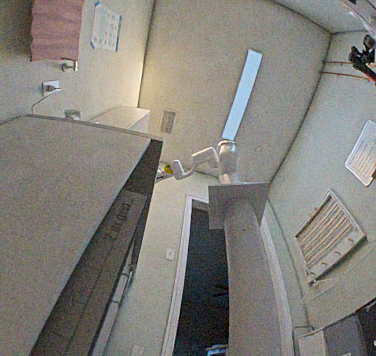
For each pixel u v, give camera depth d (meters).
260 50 1.477
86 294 0.194
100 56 0.997
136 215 0.308
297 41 1.246
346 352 0.349
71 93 0.876
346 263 0.823
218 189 0.580
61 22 0.474
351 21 0.520
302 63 1.380
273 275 1.387
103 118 1.260
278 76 1.585
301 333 0.873
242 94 1.806
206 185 2.382
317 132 1.488
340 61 0.978
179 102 2.110
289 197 1.881
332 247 1.023
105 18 0.832
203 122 2.190
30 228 0.217
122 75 1.455
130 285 1.169
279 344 0.211
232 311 0.315
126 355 0.781
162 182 2.261
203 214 3.101
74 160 0.374
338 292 0.790
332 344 0.482
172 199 2.024
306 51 1.271
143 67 1.933
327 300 0.862
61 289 0.176
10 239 0.195
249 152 2.258
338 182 1.118
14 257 0.177
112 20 0.912
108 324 0.697
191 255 3.903
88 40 0.802
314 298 1.010
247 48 1.511
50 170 0.331
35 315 0.134
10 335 0.108
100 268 0.225
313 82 1.454
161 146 0.550
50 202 0.264
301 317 0.992
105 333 0.668
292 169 1.924
